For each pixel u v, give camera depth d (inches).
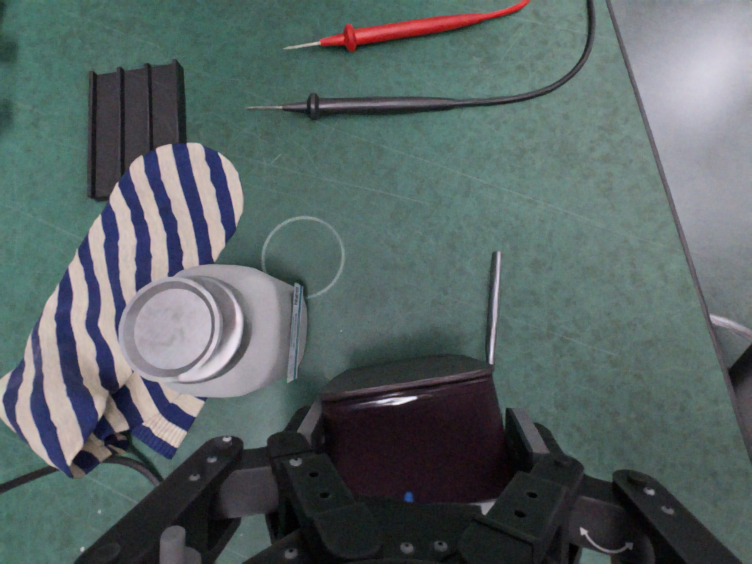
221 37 12.72
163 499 4.31
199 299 6.40
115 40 12.82
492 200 11.27
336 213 11.34
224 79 12.39
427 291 10.78
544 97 11.90
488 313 10.60
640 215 11.04
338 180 11.55
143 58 12.65
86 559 3.53
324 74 12.31
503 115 11.82
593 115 11.72
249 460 5.42
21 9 13.20
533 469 5.05
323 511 3.90
